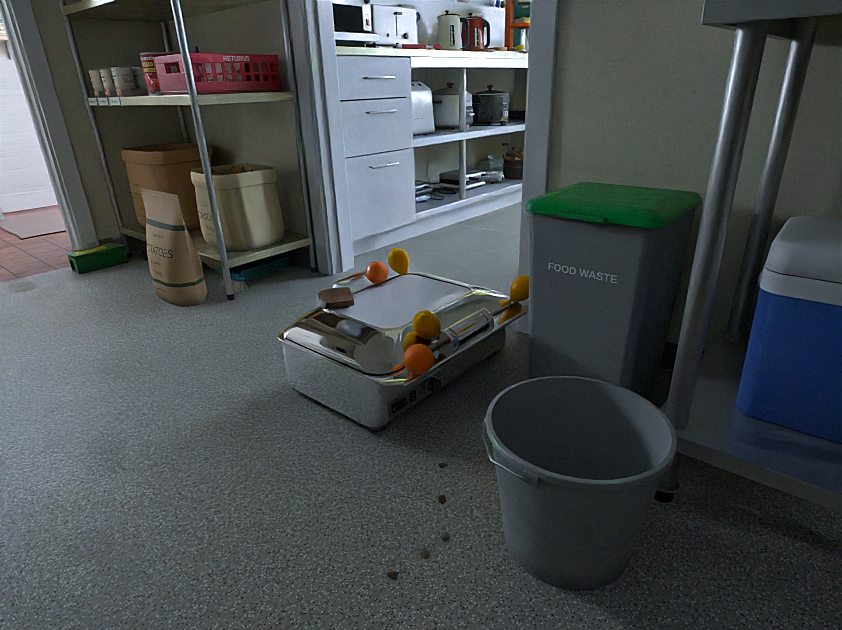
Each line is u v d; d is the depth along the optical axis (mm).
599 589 846
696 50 1173
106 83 2203
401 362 1183
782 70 1087
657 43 1218
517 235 2814
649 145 1300
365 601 839
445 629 792
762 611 803
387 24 2488
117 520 1014
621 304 1126
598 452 980
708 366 1148
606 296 1143
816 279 838
